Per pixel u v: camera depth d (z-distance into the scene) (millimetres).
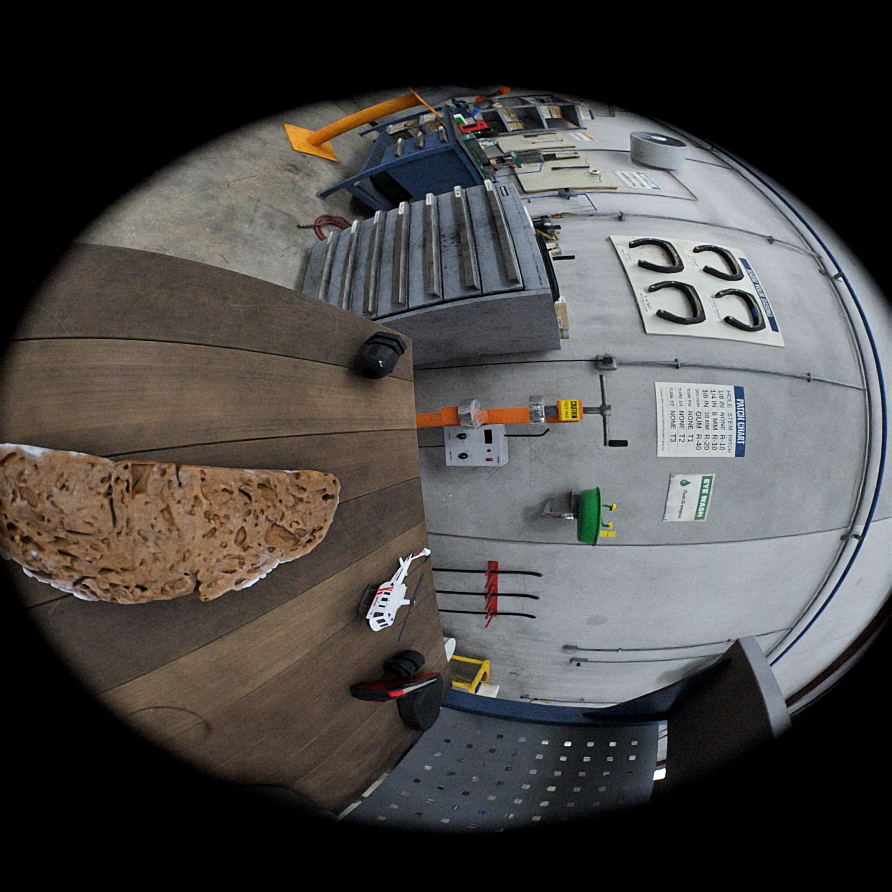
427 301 661
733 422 875
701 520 1005
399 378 229
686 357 913
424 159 508
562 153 567
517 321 780
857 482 468
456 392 1361
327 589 148
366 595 182
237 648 78
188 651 54
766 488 832
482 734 217
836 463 572
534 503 1322
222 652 69
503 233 502
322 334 144
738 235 469
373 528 198
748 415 834
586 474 1204
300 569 132
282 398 126
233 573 83
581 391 1143
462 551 1524
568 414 733
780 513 795
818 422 619
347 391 172
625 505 1155
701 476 984
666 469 1055
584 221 860
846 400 466
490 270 578
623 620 1223
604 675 1312
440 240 599
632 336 992
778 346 650
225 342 88
